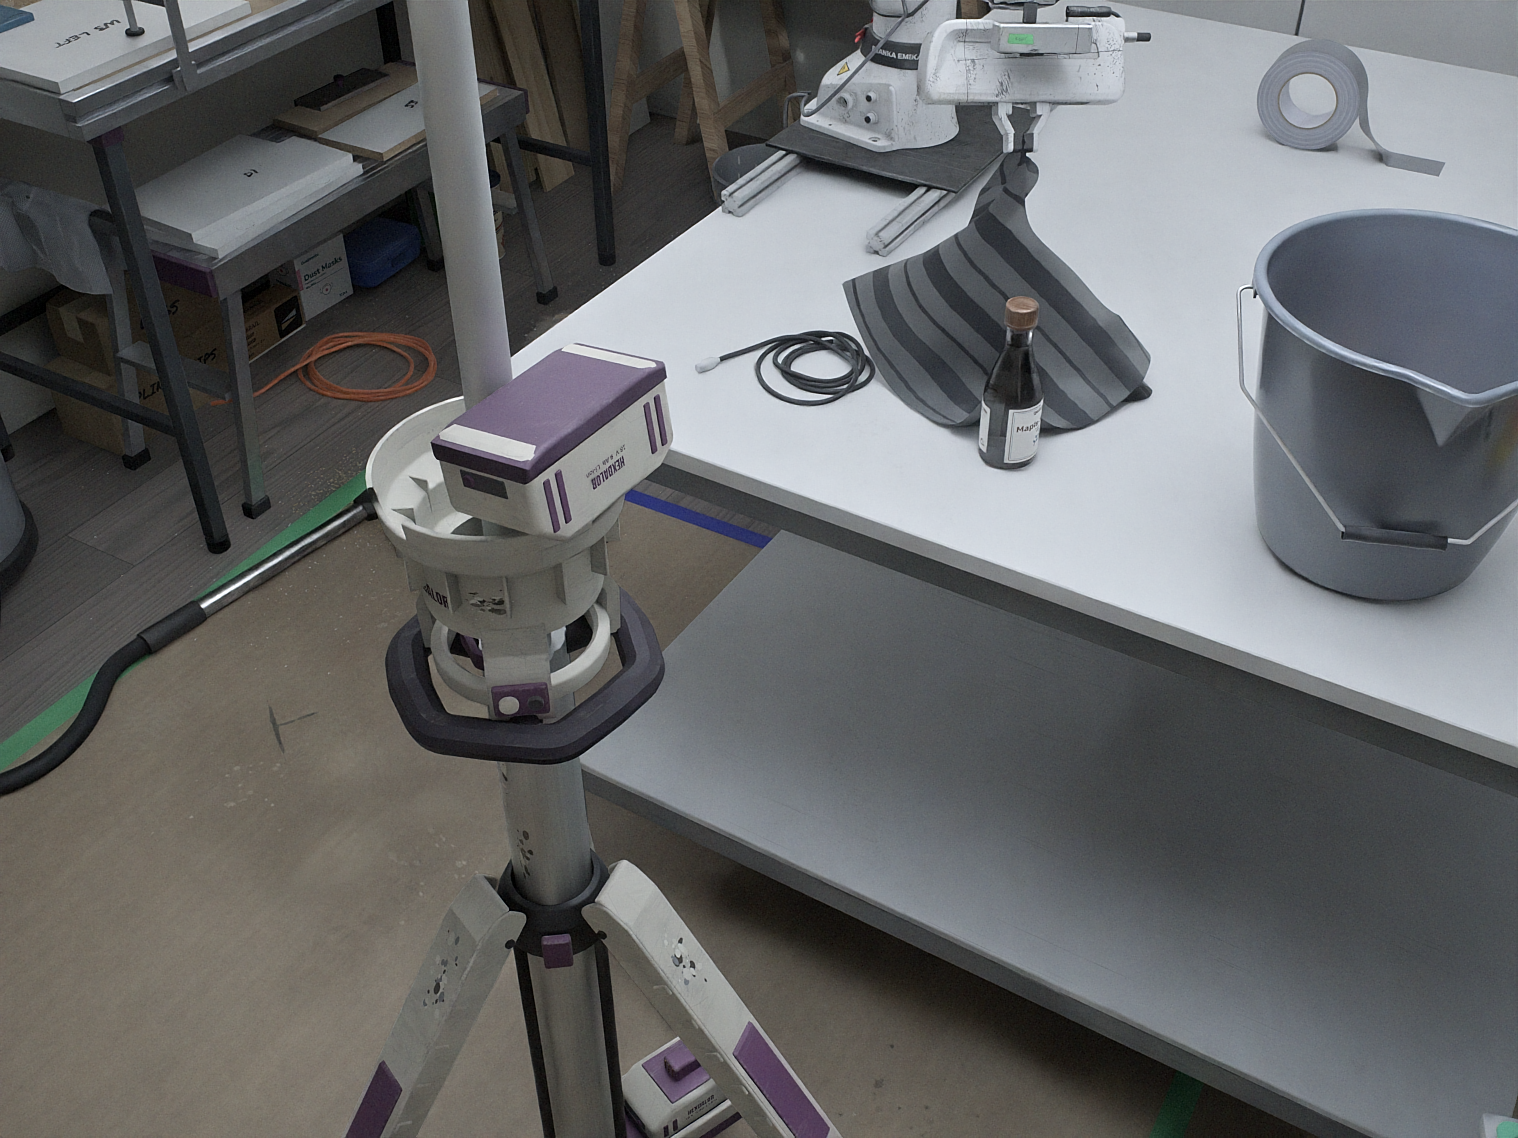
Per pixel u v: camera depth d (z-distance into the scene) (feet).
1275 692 4.633
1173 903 6.231
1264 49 8.254
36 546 9.033
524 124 13.150
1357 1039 5.737
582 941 4.630
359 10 8.676
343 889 7.279
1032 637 7.483
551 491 3.323
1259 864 6.384
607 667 8.458
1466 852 6.426
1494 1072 5.626
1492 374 4.844
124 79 7.473
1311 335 4.211
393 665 4.045
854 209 6.819
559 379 3.518
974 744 6.928
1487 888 6.279
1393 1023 5.789
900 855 6.434
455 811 7.653
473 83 3.109
